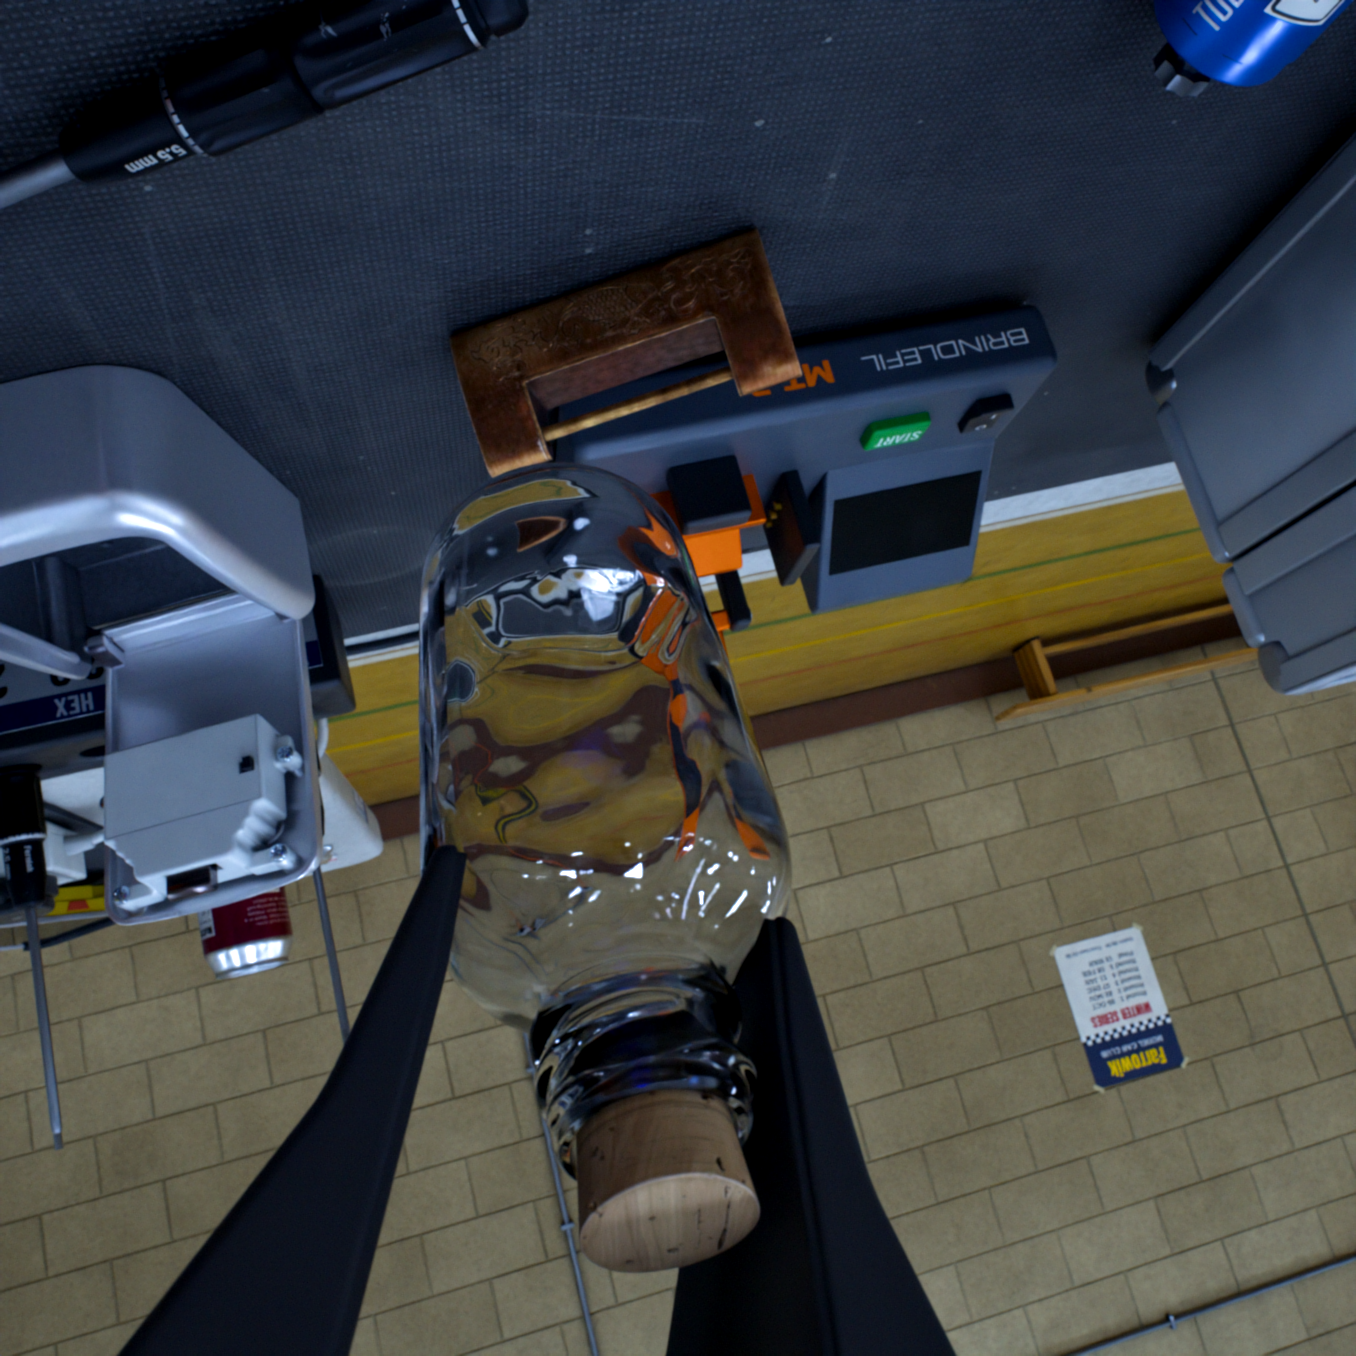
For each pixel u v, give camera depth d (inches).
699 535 16.77
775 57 10.81
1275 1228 200.11
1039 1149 199.53
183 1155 185.31
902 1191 195.32
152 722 16.54
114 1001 190.44
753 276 13.06
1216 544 18.46
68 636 16.13
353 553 19.23
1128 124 13.27
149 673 16.86
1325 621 16.63
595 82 10.53
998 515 27.08
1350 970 214.12
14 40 8.63
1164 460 25.72
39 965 18.39
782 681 191.43
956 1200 195.84
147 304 11.88
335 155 10.57
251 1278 3.24
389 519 18.32
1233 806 220.51
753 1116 4.46
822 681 200.06
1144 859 215.77
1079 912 211.70
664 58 10.47
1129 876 214.56
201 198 10.66
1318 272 15.37
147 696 16.72
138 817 14.91
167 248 11.17
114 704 16.67
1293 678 17.41
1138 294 17.51
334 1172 3.52
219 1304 3.17
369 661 125.34
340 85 8.93
